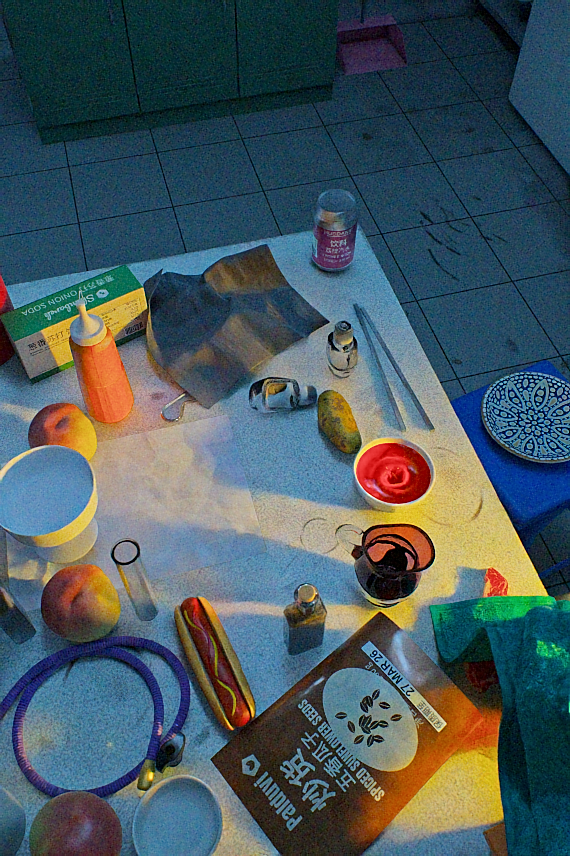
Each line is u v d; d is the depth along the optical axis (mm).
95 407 969
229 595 863
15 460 846
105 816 675
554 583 1663
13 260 2273
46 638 834
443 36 3042
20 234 2342
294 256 1196
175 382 1047
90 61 2415
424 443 986
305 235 1226
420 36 3042
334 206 1094
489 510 928
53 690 801
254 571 881
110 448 981
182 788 733
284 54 2569
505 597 845
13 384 1045
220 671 781
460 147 2604
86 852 649
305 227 2360
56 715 786
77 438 915
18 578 875
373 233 2343
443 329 2107
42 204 2427
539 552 1707
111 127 2630
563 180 2496
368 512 926
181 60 2491
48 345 1009
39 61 2373
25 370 1035
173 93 2571
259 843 717
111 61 2432
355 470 913
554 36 2359
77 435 915
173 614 850
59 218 2387
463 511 927
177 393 1035
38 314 1000
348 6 2982
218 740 772
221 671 781
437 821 728
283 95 2708
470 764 758
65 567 819
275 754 747
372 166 2542
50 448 854
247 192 2462
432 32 3060
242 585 871
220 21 2424
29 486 861
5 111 2735
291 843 714
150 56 2453
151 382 1047
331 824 712
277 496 940
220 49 2496
